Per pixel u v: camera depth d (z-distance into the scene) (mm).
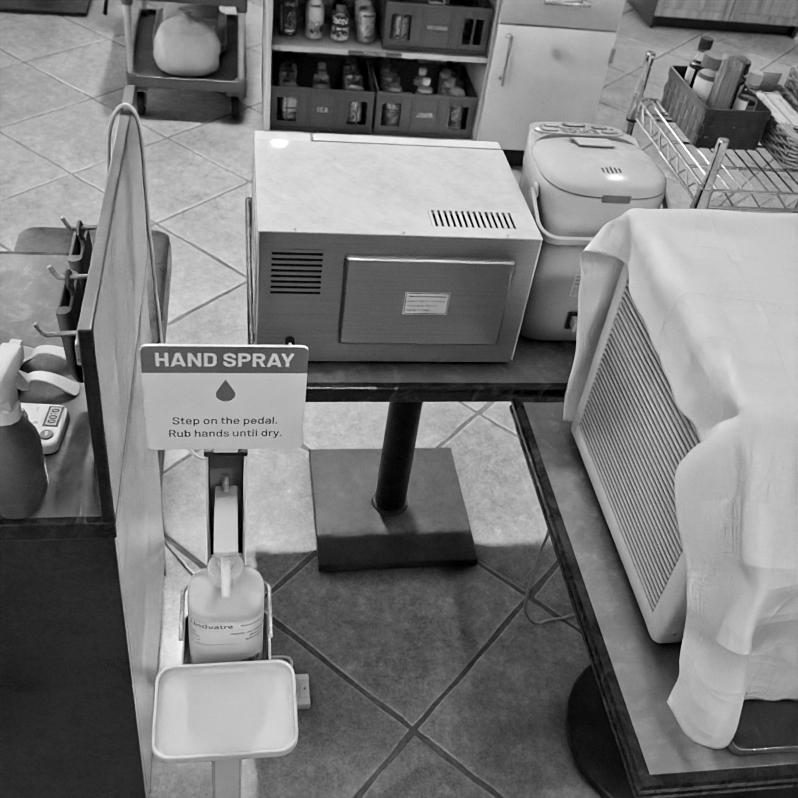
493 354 1672
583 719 1956
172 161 3571
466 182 1636
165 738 970
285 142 1669
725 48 5254
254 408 903
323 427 2569
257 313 1544
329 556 2199
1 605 1247
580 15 3447
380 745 1892
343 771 1842
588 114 3715
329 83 3853
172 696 1006
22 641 1304
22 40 4236
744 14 5371
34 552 1188
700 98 1678
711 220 1295
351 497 2347
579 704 1982
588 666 2057
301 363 874
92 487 1202
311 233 1457
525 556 2308
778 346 1095
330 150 1666
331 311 1562
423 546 2255
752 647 1078
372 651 2054
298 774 1827
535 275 1678
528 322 1738
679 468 1068
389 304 1551
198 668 1030
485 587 2222
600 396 1435
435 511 2345
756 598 996
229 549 946
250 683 1028
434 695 1991
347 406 2644
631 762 1150
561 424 1599
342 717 1928
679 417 1181
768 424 986
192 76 3753
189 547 2209
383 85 3726
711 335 1089
